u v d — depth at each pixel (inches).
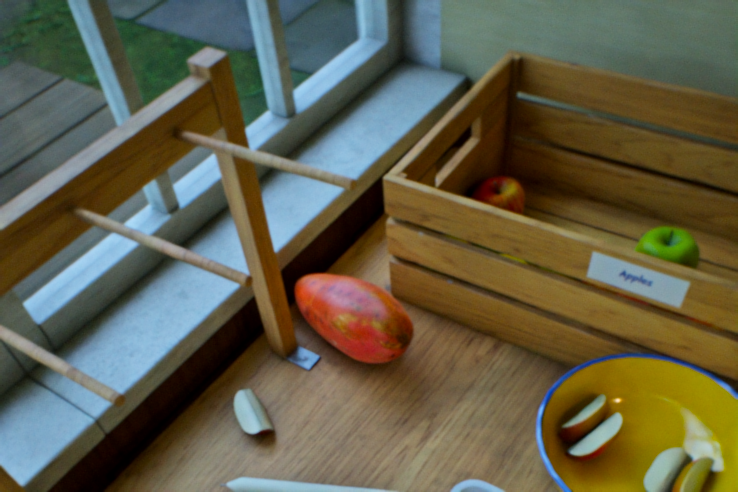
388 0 36.73
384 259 35.29
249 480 27.52
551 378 29.92
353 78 37.29
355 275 34.83
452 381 30.36
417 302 32.69
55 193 18.81
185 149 21.77
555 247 25.70
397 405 29.92
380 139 35.83
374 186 39.26
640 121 34.69
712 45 30.39
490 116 33.06
